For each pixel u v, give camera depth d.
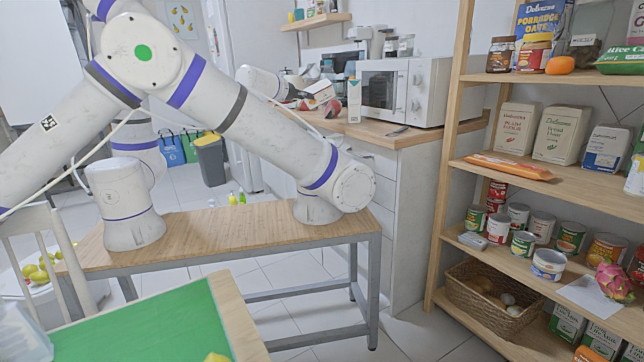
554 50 0.984
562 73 0.804
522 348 1.144
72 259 0.842
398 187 1.191
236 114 0.674
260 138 0.723
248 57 2.467
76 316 0.986
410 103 1.164
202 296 0.626
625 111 0.948
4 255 2.162
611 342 1.031
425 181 1.252
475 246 1.147
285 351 1.322
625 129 0.889
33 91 2.403
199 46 3.830
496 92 1.280
